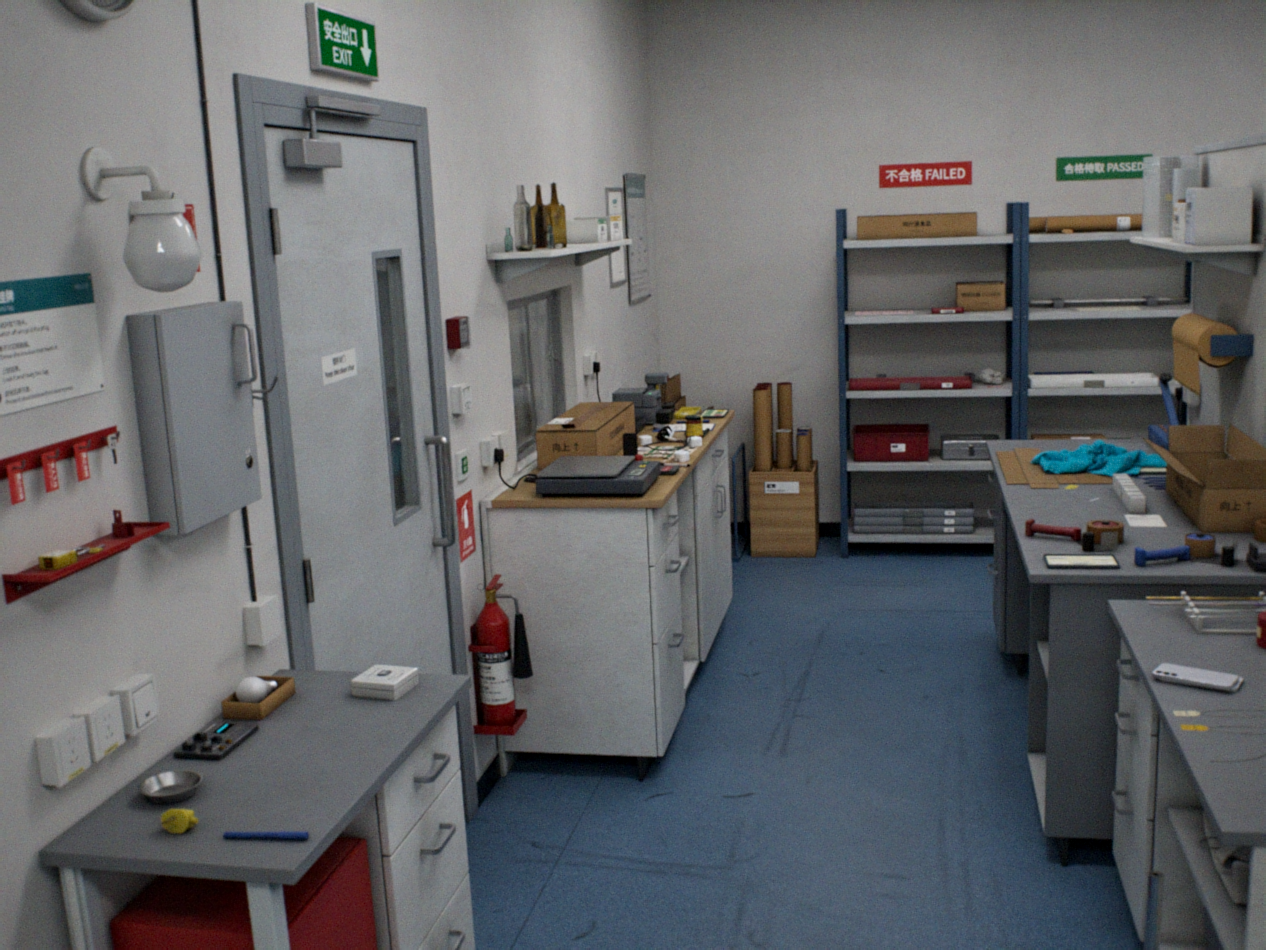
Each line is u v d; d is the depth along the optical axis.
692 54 6.944
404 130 3.553
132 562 2.309
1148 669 2.868
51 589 2.083
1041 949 3.217
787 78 6.876
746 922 3.413
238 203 2.685
